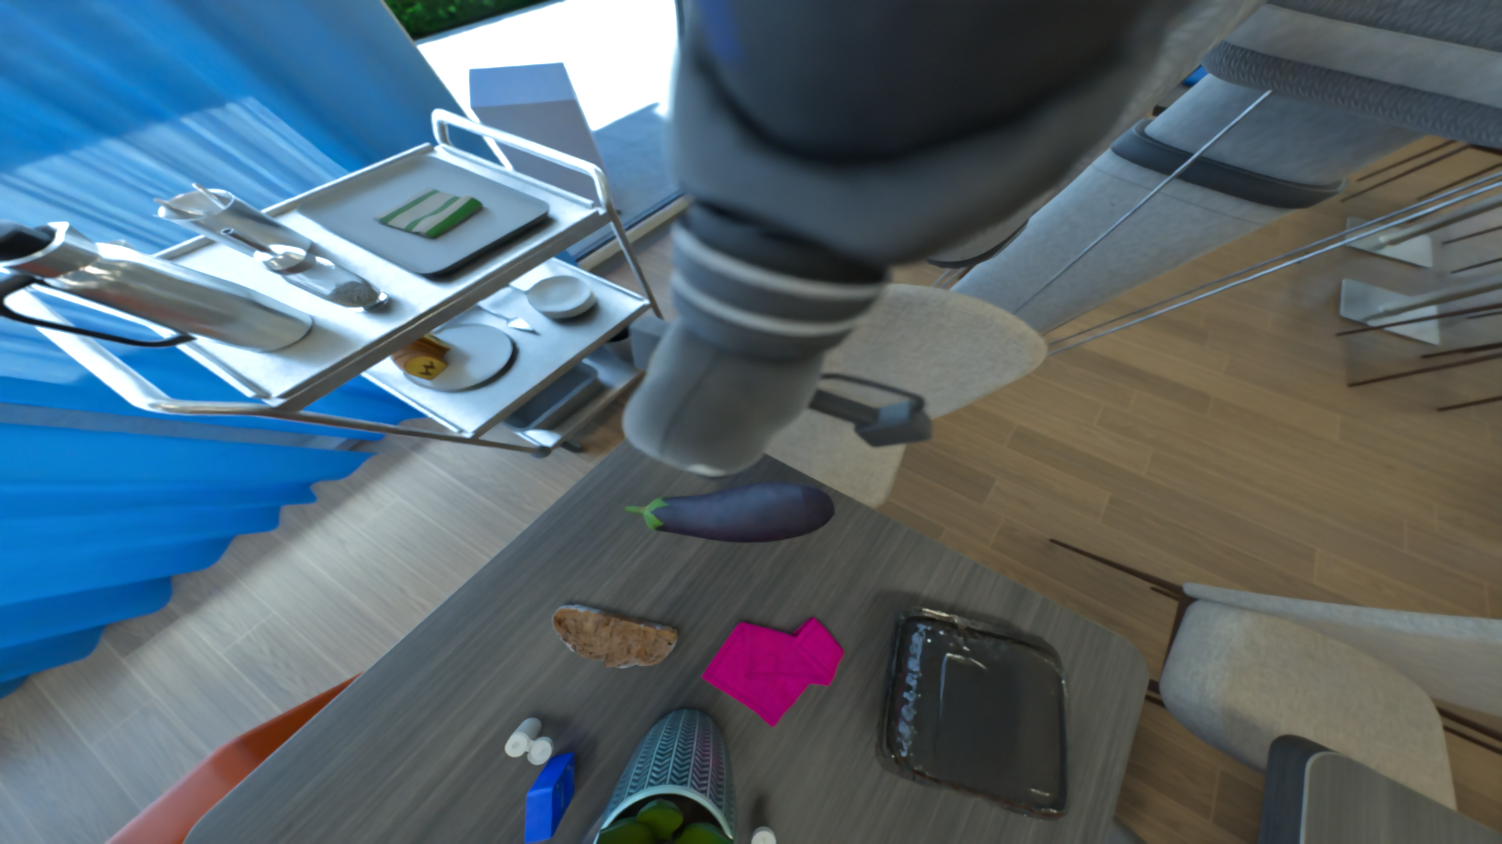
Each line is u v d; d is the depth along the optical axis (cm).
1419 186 213.2
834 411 12.1
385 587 104.9
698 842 25.9
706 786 28.2
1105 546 114.4
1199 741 92.6
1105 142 29.7
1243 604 67.8
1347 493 124.3
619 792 28.4
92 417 78.4
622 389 119.0
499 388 81.6
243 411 41.7
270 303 45.2
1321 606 59.2
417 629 41.4
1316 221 195.4
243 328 43.0
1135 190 53.6
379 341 48.1
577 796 35.3
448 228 58.3
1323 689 62.0
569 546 45.9
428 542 110.8
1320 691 61.8
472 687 39.1
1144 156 49.9
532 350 86.6
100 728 89.3
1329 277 174.9
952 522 116.9
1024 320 84.4
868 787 36.0
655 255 172.2
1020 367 56.3
